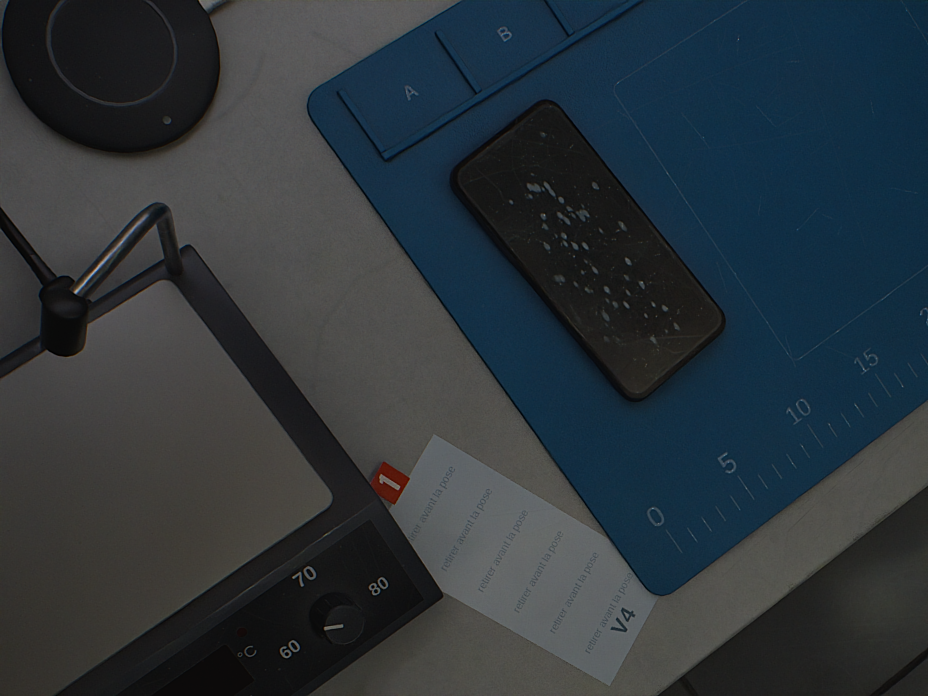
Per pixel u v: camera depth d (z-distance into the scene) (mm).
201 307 681
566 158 769
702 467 801
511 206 760
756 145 810
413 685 757
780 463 815
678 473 797
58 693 663
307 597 704
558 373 776
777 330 814
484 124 763
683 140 797
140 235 570
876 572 1704
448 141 758
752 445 810
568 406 778
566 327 774
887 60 834
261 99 732
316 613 704
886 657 1708
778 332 814
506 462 771
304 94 738
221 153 726
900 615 1713
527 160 762
